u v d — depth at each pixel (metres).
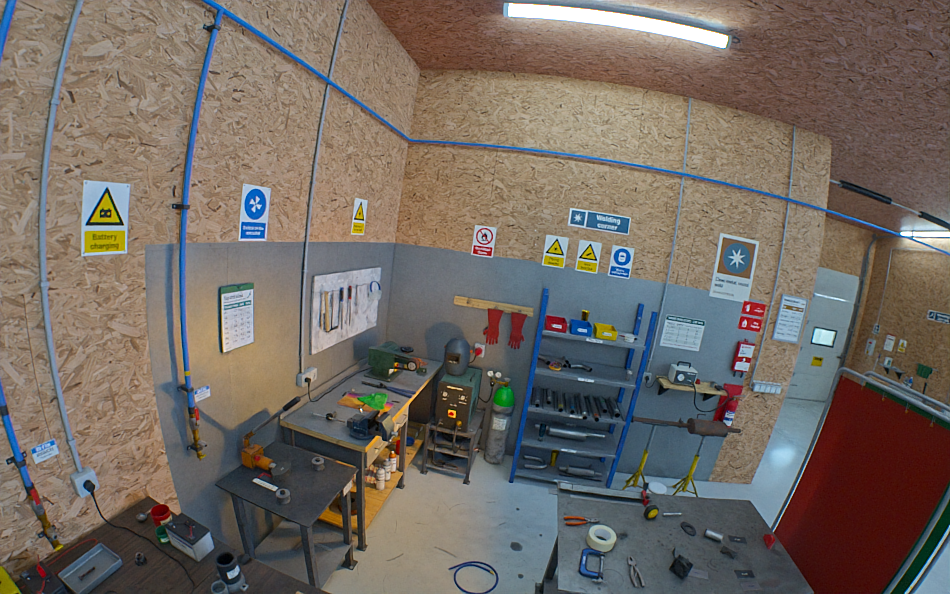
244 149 1.438
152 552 0.832
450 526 2.469
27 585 0.425
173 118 1.030
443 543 2.286
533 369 2.916
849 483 1.257
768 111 2.541
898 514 0.903
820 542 1.306
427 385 3.596
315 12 1.593
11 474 0.536
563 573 1.259
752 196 2.810
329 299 2.417
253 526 1.773
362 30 2.074
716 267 2.966
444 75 3.111
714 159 2.826
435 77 3.128
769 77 2.033
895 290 4.641
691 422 2.852
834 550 1.190
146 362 1.100
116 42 0.702
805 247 2.773
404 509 2.576
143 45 0.801
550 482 3.172
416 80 3.117
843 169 3.104
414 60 2.945
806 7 1.221
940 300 3.572
